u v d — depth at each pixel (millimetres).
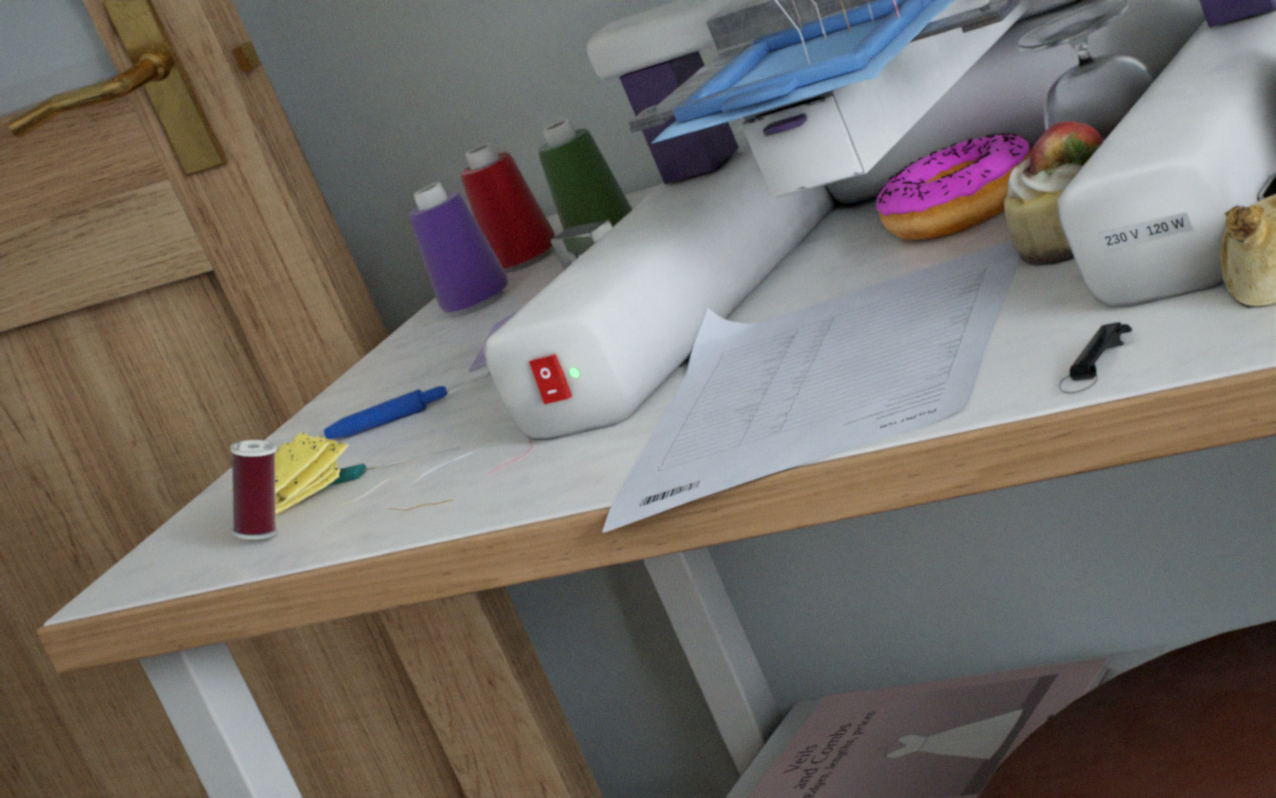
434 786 2474
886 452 1469
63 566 2556
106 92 2188
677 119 1620
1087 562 2261
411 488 1760
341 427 1928
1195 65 1618
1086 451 1415
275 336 2308
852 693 2324
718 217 1814
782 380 1650
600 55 1860
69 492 2511
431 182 2379
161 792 2632
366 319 2287
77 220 2346
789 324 1749
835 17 1676
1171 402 1382
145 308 2375
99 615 1785
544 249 2181
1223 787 1600
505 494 1668
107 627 1781
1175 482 2194
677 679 2501
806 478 1497
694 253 1780
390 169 2392
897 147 1892
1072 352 1490
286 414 2340
